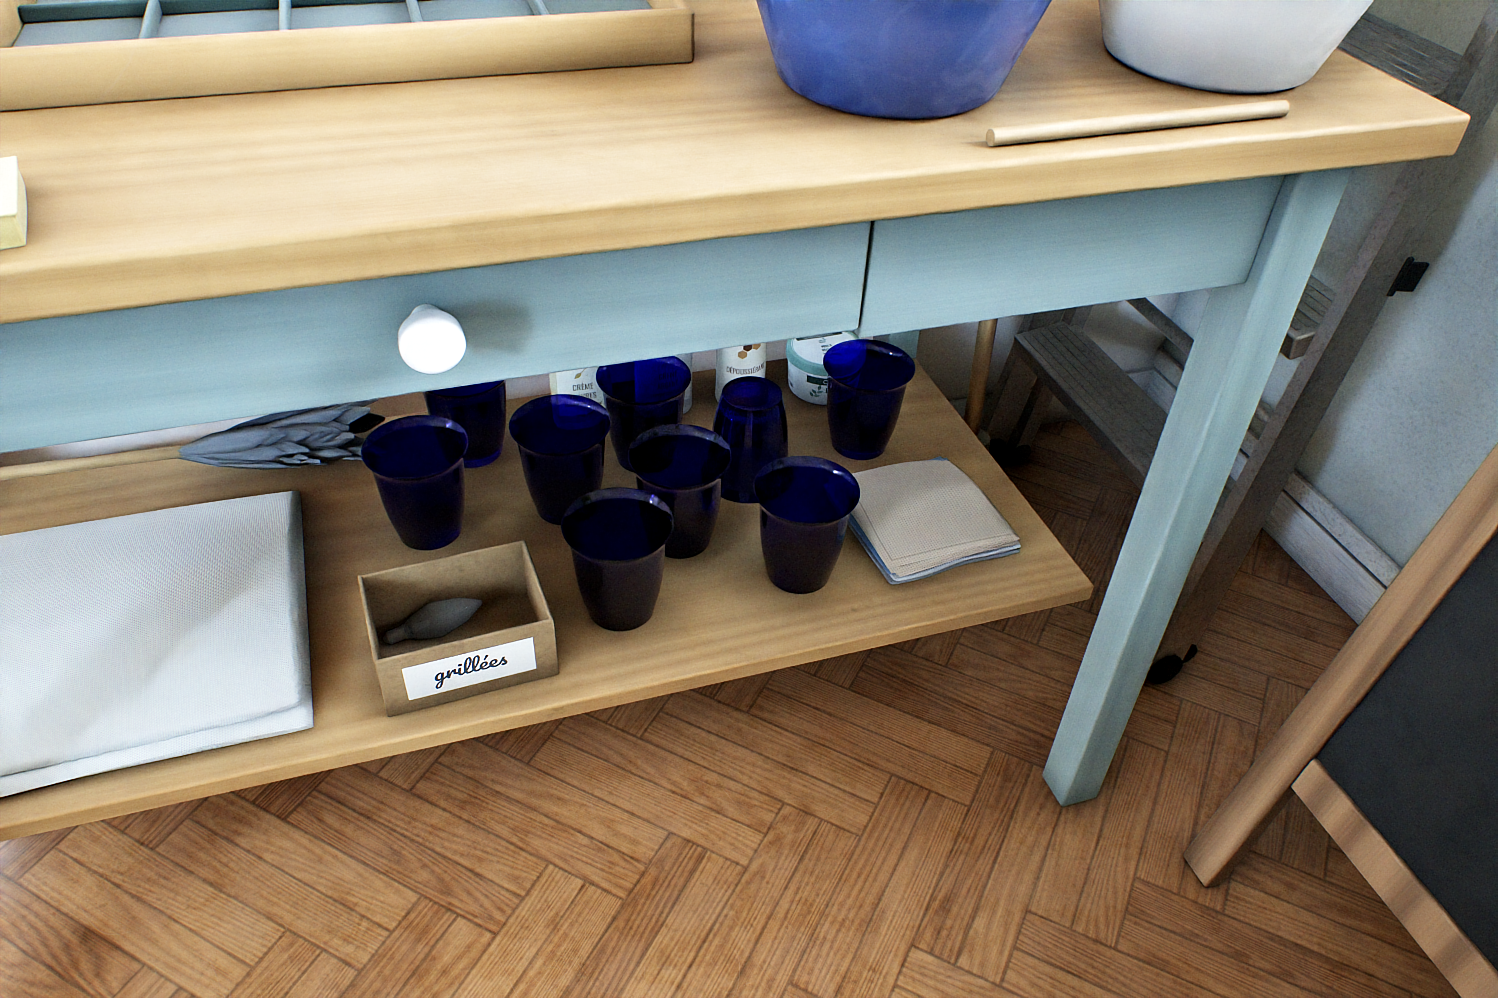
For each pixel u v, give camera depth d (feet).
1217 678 4.370
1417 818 2.984
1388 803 3.063
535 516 3.835
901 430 4.300
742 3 2.610
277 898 3.503
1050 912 3.581
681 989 3.340
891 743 4.067
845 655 4.382
